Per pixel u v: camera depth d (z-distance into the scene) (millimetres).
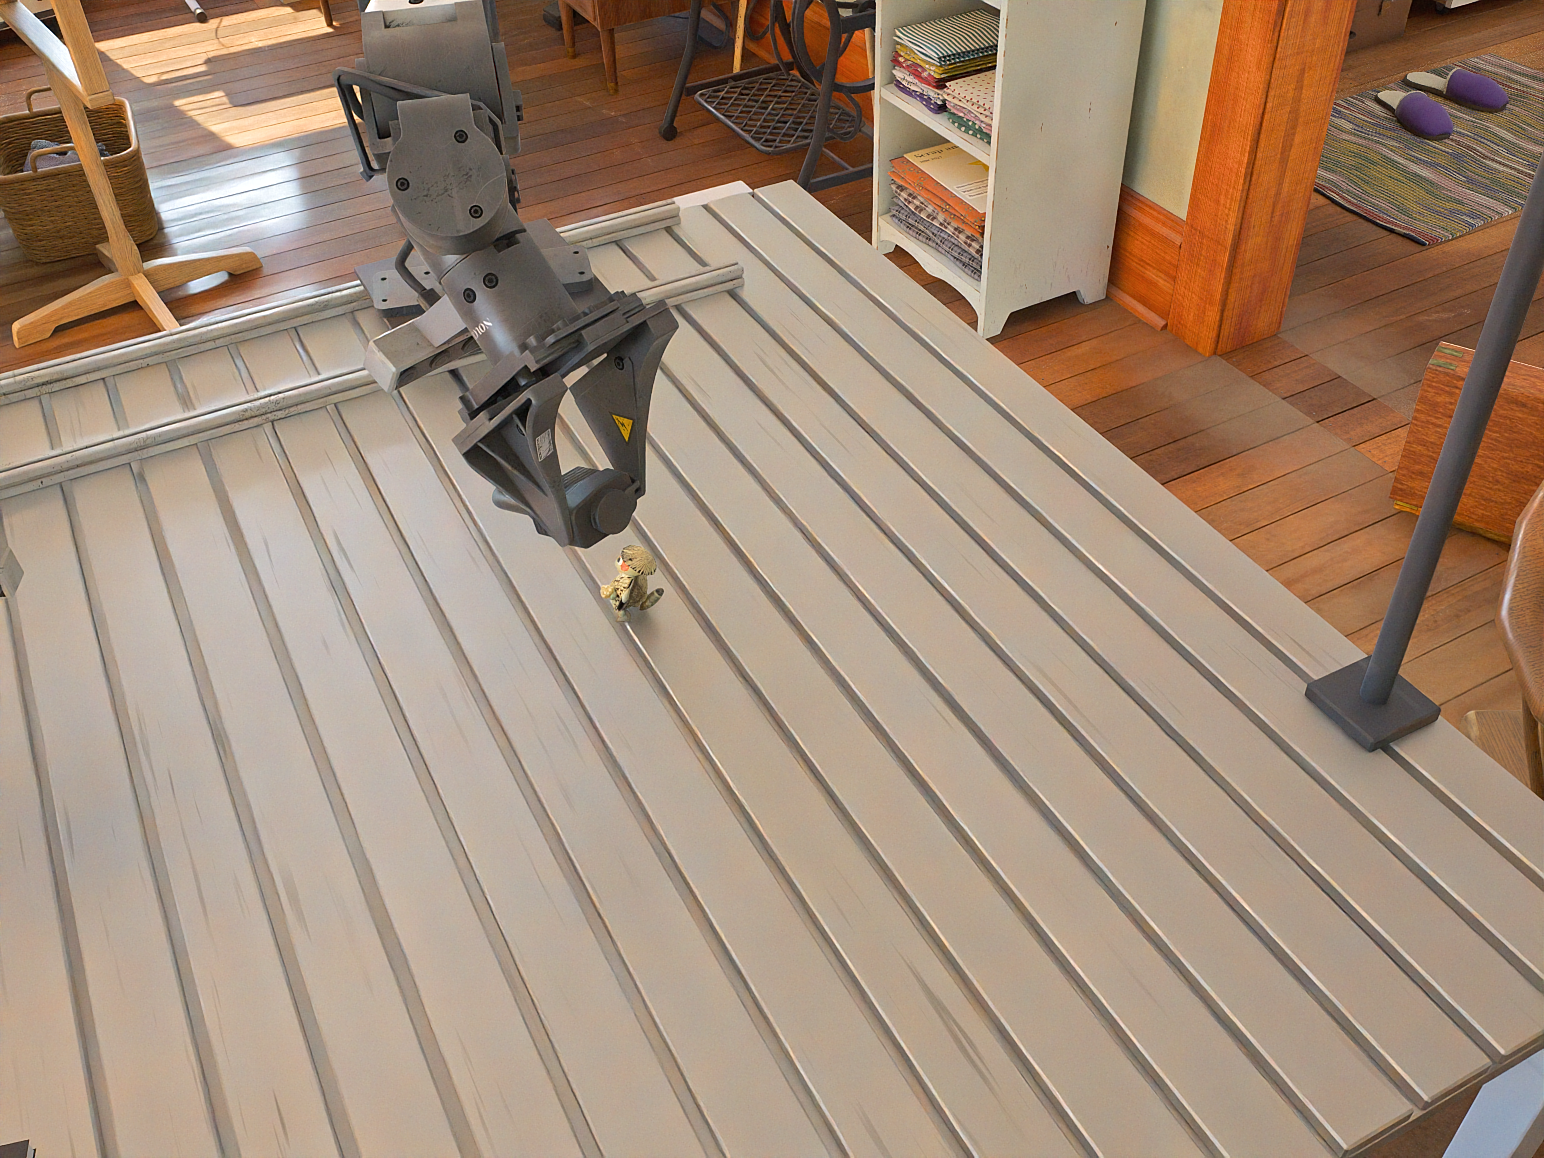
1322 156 3226
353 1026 794
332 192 3254
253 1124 753
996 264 2614
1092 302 2799
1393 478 2358
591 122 3497
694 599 1052
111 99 2403
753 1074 765
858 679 983
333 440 1213
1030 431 1195
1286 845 875
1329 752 922
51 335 2824
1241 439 2451
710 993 803
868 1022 787
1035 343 2695
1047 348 2681
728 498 1138
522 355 751
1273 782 904
